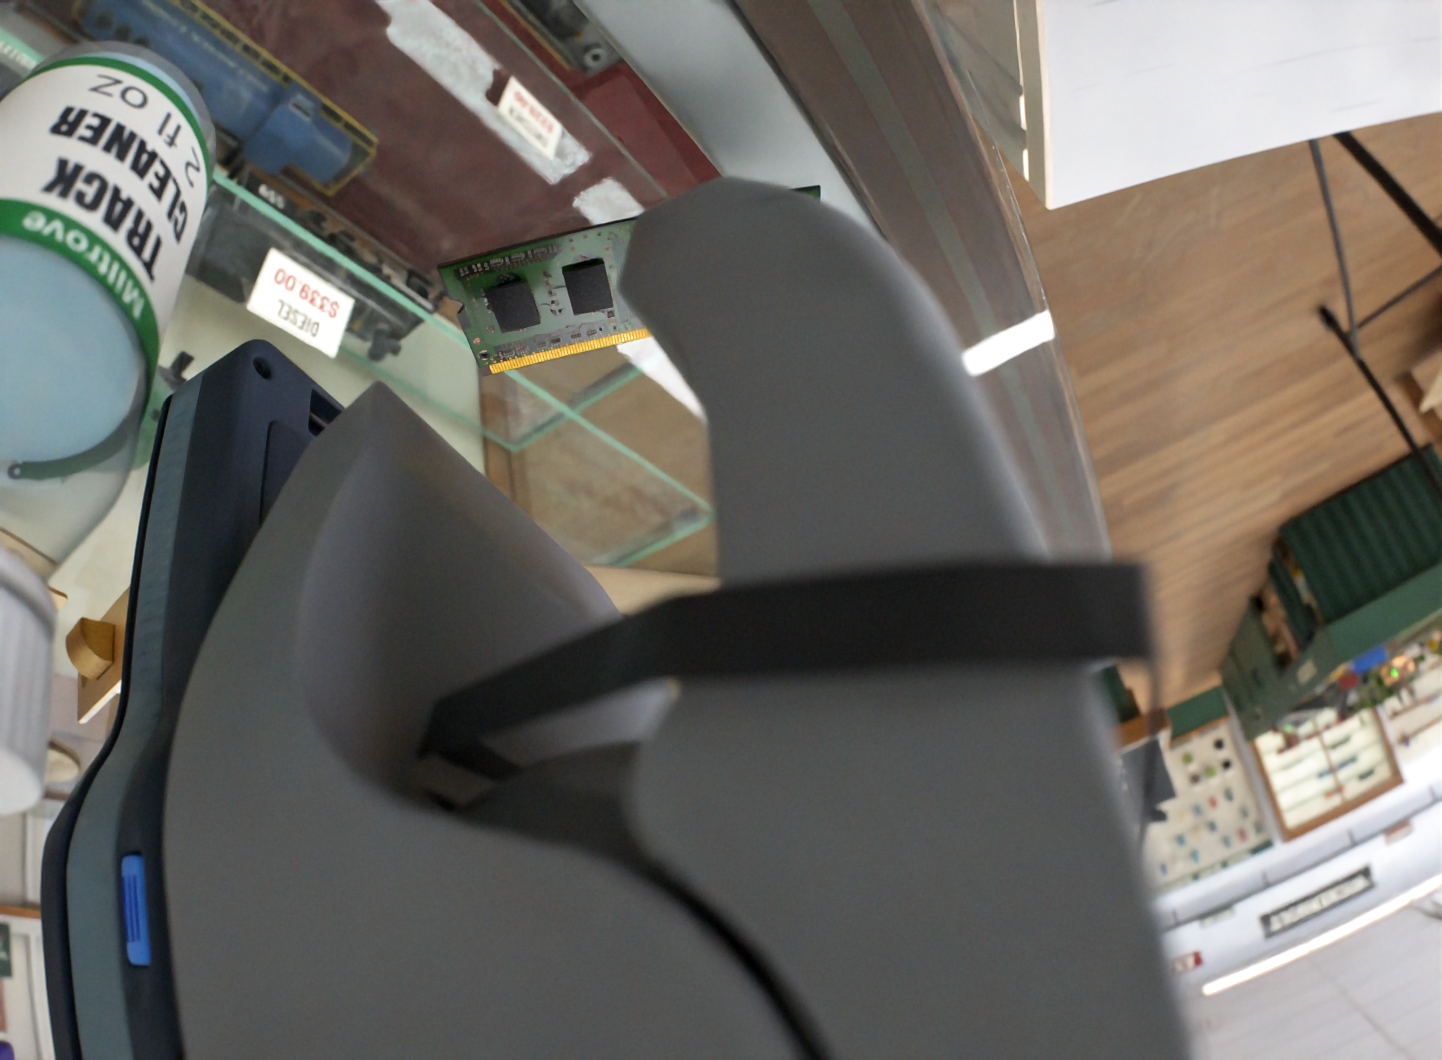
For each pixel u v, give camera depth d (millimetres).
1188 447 2471
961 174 152
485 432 840
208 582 100
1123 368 1953
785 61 121
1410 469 3148
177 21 458
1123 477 2546
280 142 572
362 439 85
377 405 95
